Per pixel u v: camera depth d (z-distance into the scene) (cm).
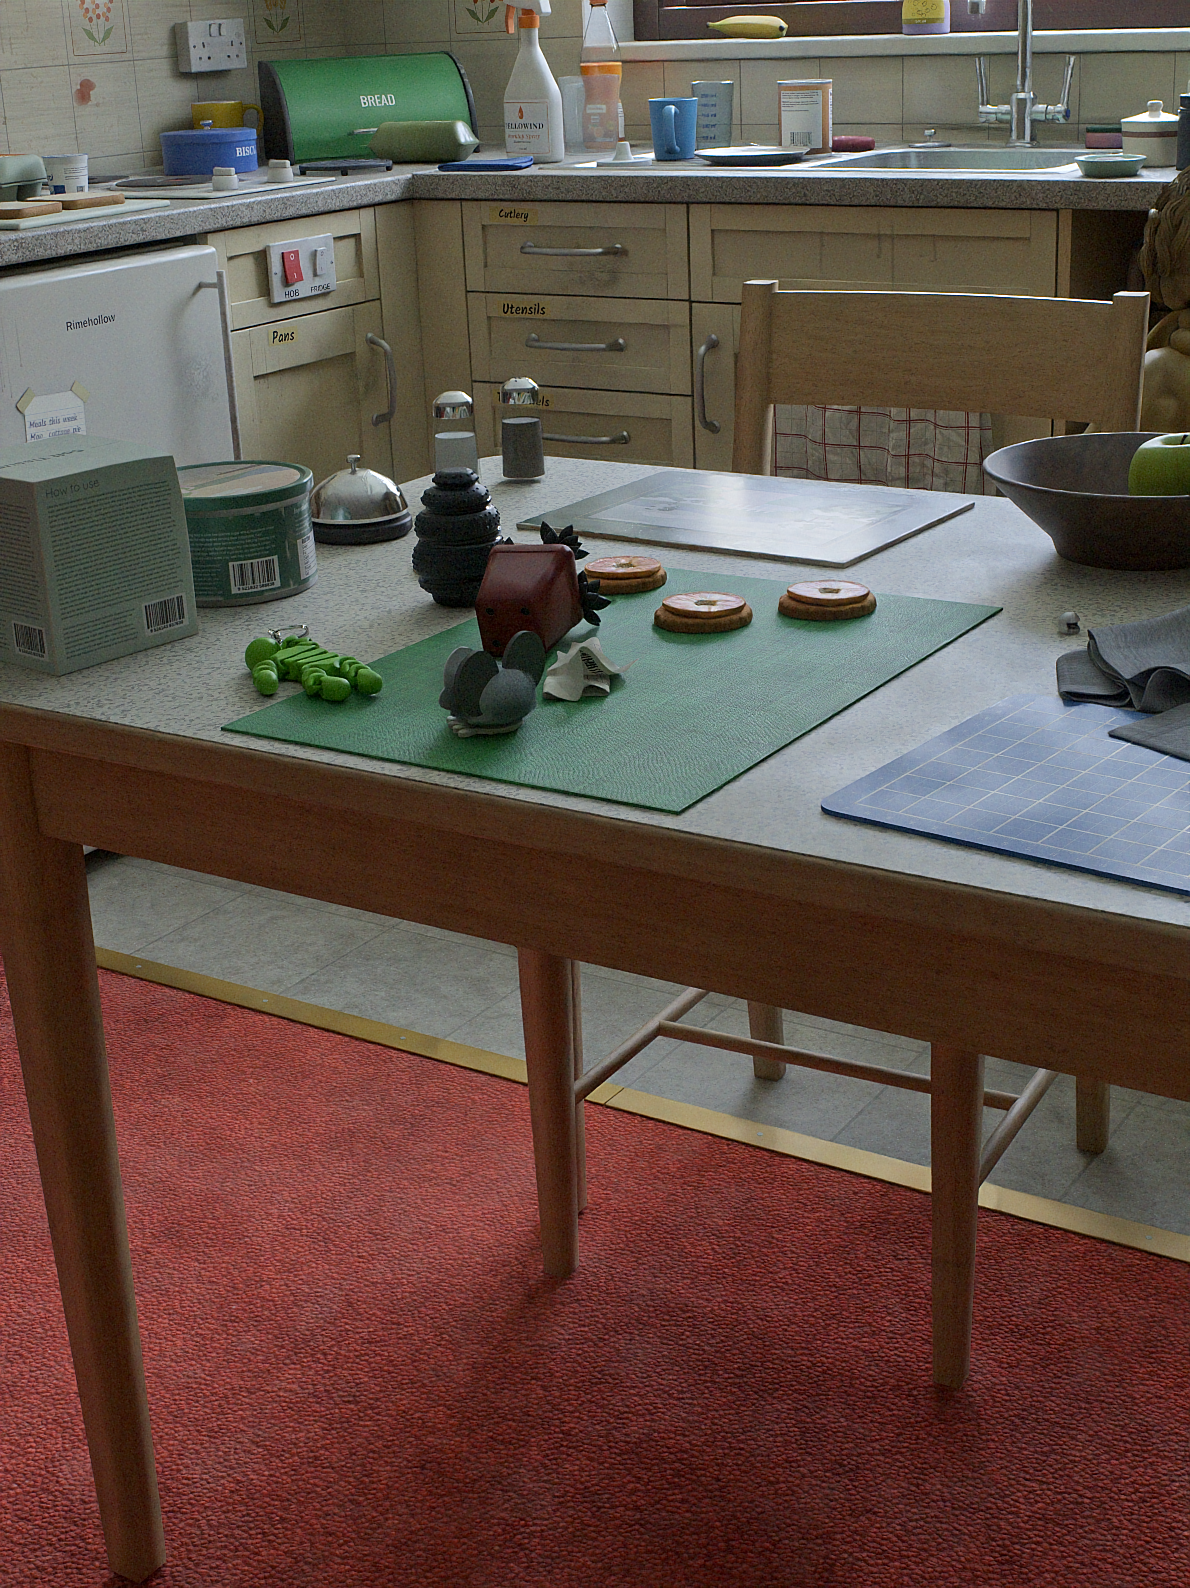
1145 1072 103.1
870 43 351.5
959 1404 182.0
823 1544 166.3
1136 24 344.9
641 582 148.5
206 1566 166.7
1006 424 298.5
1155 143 292.9
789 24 377.1
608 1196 216.2
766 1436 179.1
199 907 289.9
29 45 345.2
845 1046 244.2
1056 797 108.0
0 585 137.4
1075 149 327.1
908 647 133.7
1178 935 93.5
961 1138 175.2
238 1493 174.9
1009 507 168.6
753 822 107.3
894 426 300.6
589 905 118.6
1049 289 289.0
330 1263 206.7
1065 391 196.9
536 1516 170.8
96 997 149.8
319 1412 184.7
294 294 319.7
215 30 374.8
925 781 110.9
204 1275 205.6
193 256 297.8
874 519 164.7
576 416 337.8
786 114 335.4
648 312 323.9
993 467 154.3
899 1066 239.2
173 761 124.6
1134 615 138.9
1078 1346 189.0
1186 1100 102.4
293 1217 214.9
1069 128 339.4
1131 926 94.6
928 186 292.1
